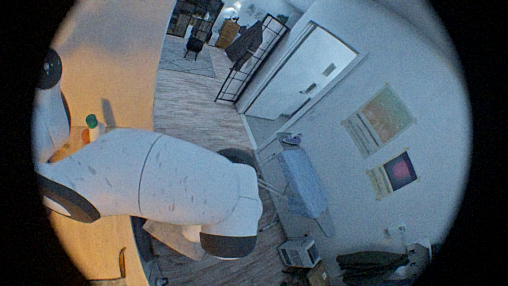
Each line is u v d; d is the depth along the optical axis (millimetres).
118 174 86
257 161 2214
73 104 297
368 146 1000
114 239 287
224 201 131
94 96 355
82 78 262
